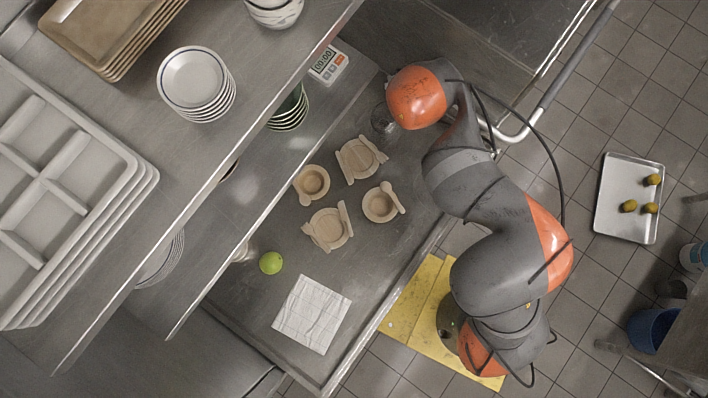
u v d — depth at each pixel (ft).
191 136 2.075
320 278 4.708
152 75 2.126
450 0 3.522
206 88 1.949
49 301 1.879
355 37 4.843
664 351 5.636
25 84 1.845
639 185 7.750
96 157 1.843
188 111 1.927
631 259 7.531
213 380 3.215
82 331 1.922
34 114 1.863
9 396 1.801
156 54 2.145
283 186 3.173
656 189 7.710
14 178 1.826
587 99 8.021
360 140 4.929
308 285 4.674
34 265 1.712
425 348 4.967
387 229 4.801
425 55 4.238
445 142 2.841
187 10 2.186
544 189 7.732
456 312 4.603
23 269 1.763
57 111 1.864
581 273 7.486
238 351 4.144
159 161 2.054
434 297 5.064
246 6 1.999
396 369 7.207
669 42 8.222
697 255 7.106
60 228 1.792
